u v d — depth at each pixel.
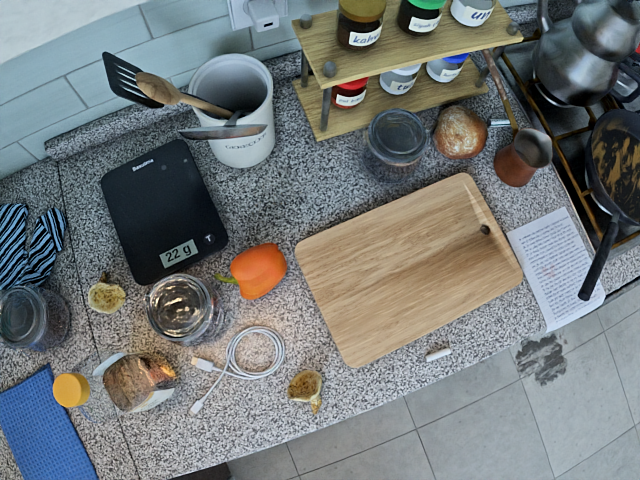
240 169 0.749
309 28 0.618
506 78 0.812
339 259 0.700
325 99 0.656
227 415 0.650
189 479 0.942
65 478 0.605
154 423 0.642
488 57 0.662
